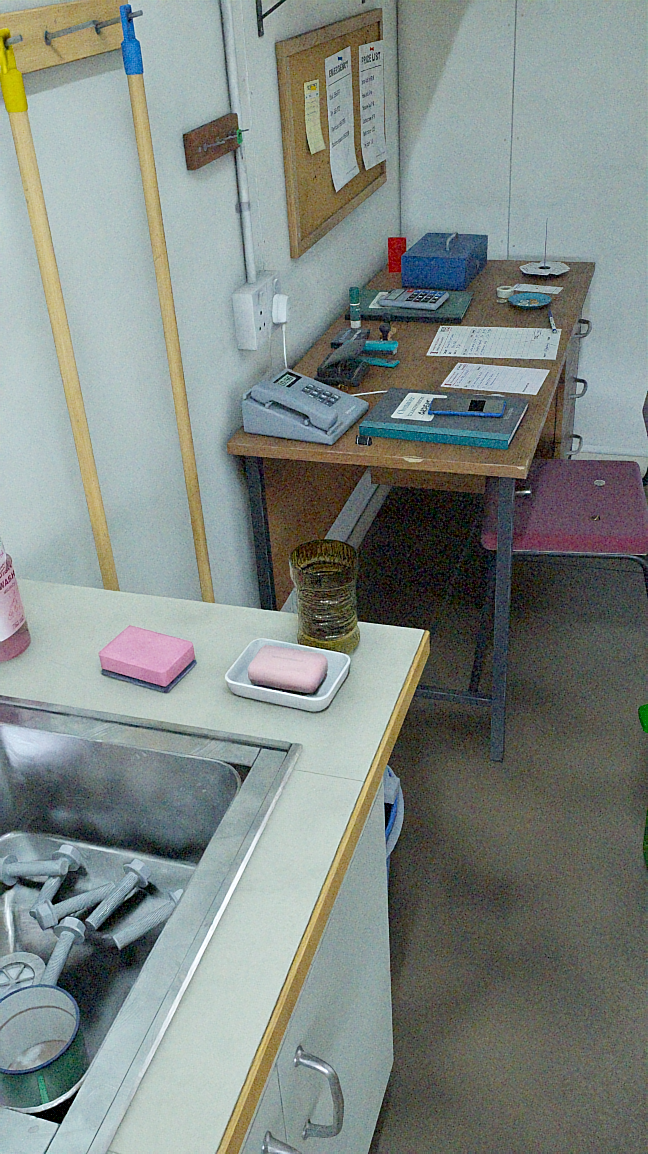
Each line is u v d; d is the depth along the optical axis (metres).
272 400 2.125
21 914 1.146
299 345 2.558
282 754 1.106
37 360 1.499
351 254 2.881
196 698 1.199
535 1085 1.744
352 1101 1.365
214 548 2.194
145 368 1.813
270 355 2.378
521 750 2.436
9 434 1.454
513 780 2.354
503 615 2.196
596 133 3.044
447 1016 1.862
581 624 2.845
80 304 1.591
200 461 2.077
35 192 1.318
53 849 1.225
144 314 1.788
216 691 1.208
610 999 1.872
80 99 1.528
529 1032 1.827
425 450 2.064
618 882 2.093
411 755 2.443
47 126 1.458
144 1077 0.807
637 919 2.015
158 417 1.881
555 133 3.076
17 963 1.092
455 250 2.934
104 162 1.611
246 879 0.968
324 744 1.120
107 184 1.626
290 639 1.287
